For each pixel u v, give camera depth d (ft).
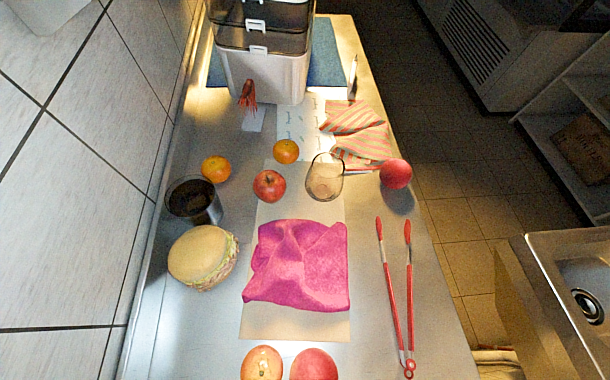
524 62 5.450
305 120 2.189
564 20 4.550
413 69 7.617
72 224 0.888
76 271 0.894
